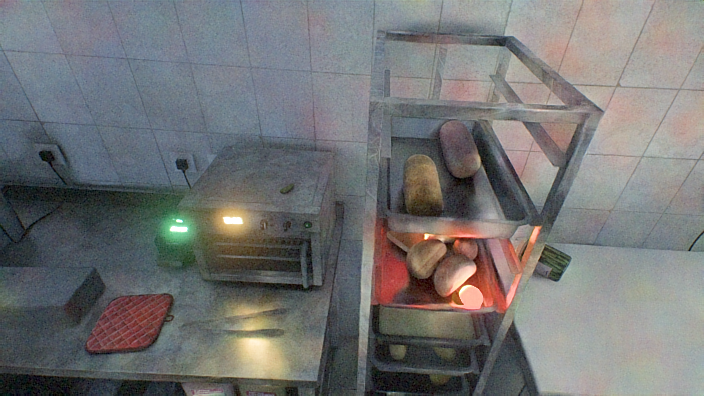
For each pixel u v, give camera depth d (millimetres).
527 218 783
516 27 1118
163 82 1259
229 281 1237
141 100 1300
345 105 1279
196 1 1110
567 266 1379
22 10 1146
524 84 1216
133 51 1204
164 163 1450
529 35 1129
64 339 1049
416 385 1251
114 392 1589
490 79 1210
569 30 1119
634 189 1440
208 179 1142
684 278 1415
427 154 1124
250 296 1190
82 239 1370
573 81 1206
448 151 1010
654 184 1424
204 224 1068
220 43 1177
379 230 953
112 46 1197
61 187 1491
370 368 1250
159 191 1496
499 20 1108
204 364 1004
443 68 1105
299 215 1036
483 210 904
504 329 971
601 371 1095
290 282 1207
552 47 1148
